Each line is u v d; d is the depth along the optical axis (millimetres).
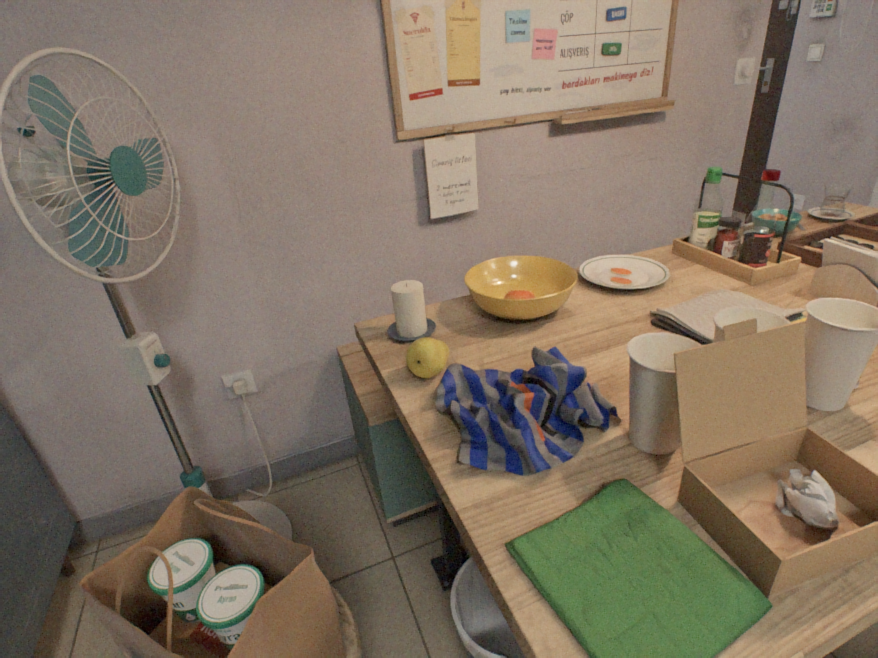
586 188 1671
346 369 1415
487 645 1129
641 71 1554
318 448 1675
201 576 619
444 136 1412
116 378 1341
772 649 413
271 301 1418
